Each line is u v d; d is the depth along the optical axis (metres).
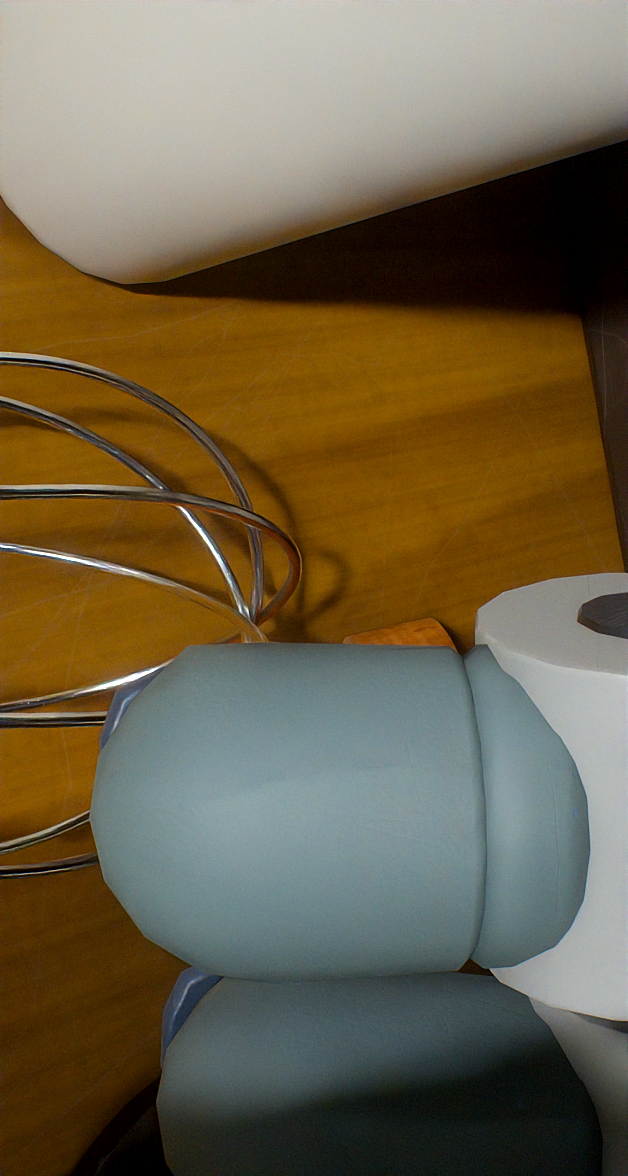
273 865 0.117
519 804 0.118
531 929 0.122
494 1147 0.135
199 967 0.124
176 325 0.274
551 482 0.328
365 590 0.296
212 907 0.118
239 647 0.126
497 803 0.118
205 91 0.216
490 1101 0.135
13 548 0.245
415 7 0.191
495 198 0.324
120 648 0.264
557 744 0.120
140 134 0.227
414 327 0.308
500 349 0.322
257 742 0.118
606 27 0.180
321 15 0.199
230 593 0.238
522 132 0.200
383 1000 0.139
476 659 0.124
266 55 0.207
